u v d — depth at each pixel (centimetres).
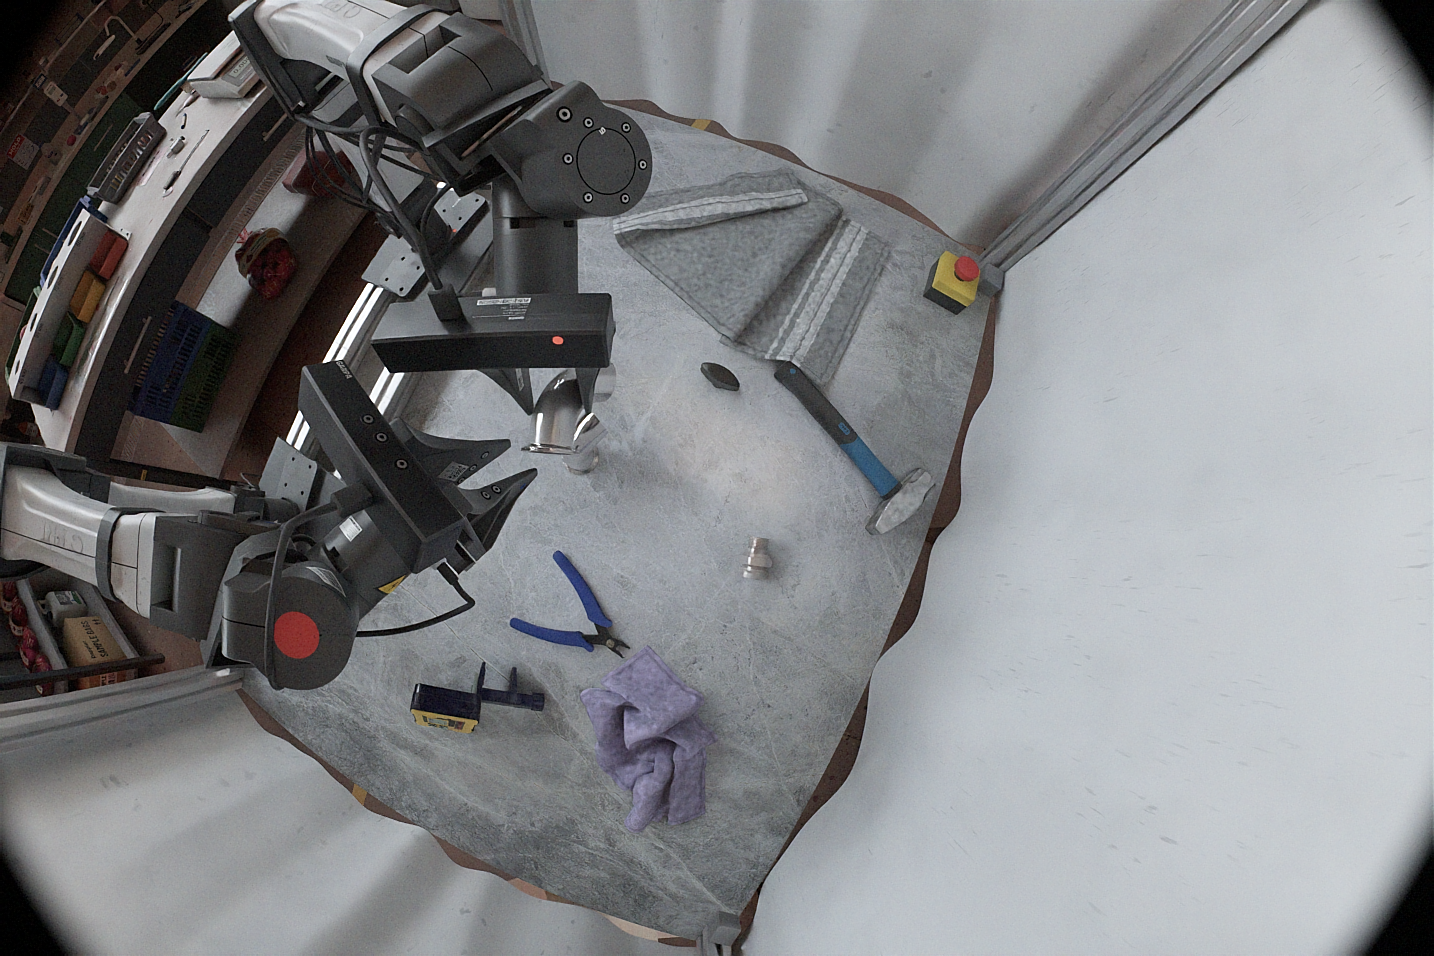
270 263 110.9
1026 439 48.8
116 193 53.5
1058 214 49.4
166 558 15.9
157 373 83.6
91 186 47.6
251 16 12.7
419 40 16.3
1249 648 15.6
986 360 157.8
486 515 31.2
